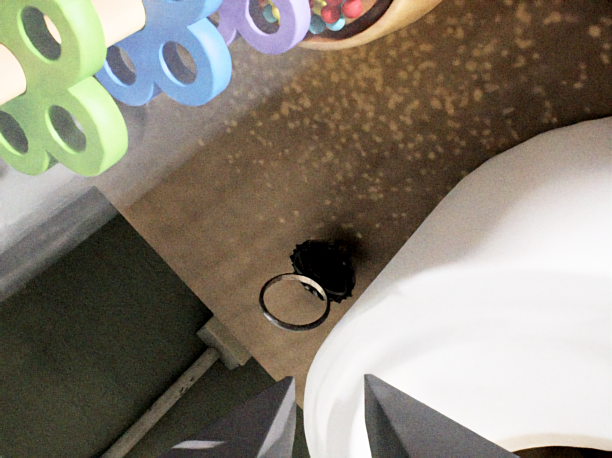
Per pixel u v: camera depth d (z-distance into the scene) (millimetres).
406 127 190
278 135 216
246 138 224
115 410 909
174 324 992
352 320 155
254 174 231
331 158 210
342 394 171
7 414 849
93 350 925
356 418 172
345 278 216
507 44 164
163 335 978
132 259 999
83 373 908
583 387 131
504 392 142
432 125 186
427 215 202
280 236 240
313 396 178
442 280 135
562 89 162
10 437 841
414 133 190
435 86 179
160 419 932
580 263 118
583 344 125
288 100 207
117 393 919
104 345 934
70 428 876
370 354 158
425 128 187
